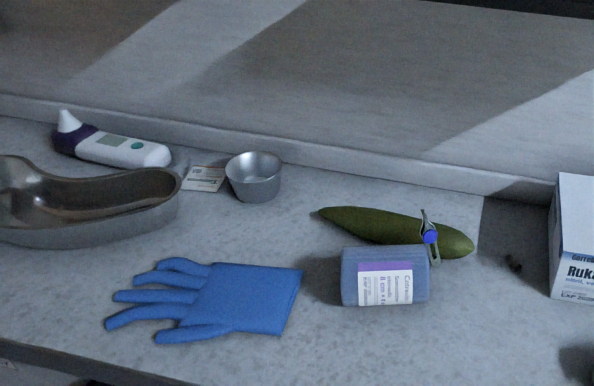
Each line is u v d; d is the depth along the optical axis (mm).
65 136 630
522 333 466
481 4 363
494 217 594
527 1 355
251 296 473
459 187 624
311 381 419
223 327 447
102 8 598
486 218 592
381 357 439
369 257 460
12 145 668
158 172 573
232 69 608
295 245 544
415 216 590
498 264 534
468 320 475
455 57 539
